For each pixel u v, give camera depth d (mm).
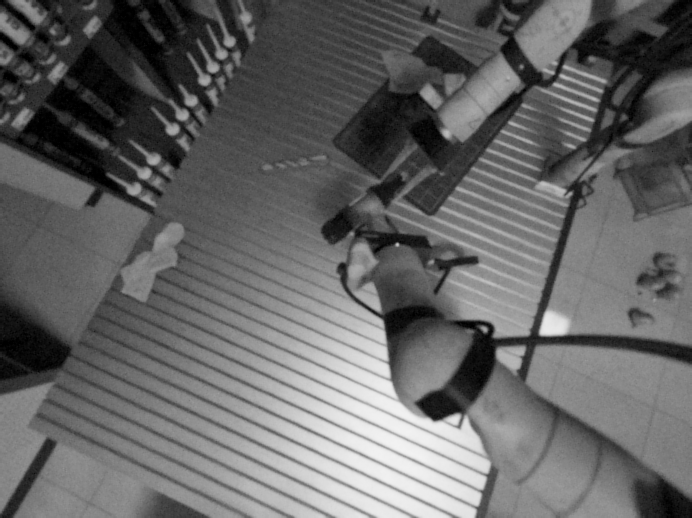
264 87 945
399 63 945
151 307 806
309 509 722
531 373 1546
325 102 929
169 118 1224
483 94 400
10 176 1243
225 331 796
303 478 735
